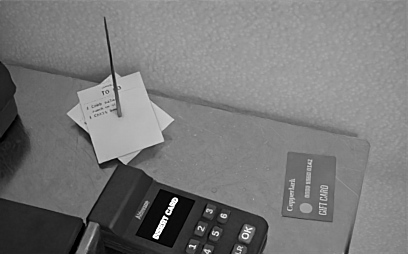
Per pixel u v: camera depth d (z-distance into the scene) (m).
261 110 0.937
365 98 0.871
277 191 0.842
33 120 0.910
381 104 0.871
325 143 0.881
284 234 0.808
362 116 0.894
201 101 0.957
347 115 0.900
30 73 0.957
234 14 0.831
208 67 0.906
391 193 0.988
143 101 0.897
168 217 0.788
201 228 0.776
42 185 0.852
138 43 0.909
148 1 0.852
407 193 0.978
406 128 0.889
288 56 0.855
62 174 0.861
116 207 0.779
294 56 0.853
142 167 0.865
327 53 0.835
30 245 0.678
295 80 0.881
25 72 0.958
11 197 0.843
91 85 0.943
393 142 0.913
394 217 1.025
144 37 0.898
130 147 0.868
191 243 0.765
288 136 0.889
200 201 0.799
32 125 0.905
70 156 0.876
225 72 0.904
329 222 0.816
